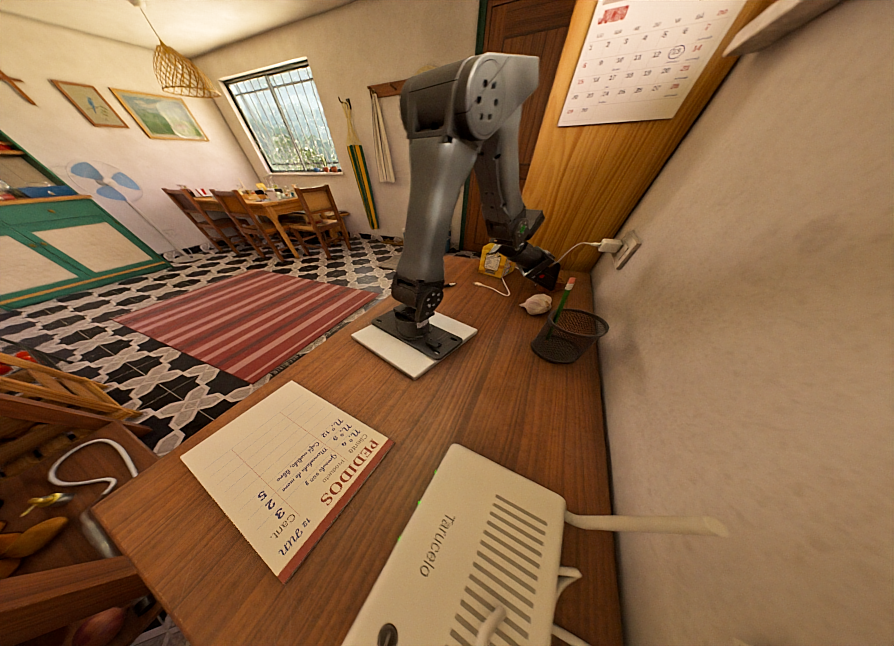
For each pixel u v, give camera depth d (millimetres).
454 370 363
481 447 265
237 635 162
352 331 454
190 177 2653
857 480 98
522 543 178
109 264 2148
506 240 455
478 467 223
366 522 212
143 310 1766
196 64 2352
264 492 228
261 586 181
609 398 307
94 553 545
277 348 1362
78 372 1242
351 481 234
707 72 362
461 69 174
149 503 227
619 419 268
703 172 314
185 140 2515
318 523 207
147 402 1072
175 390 1126
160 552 198
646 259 370
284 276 2249
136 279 2283
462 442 270
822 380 120
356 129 2217
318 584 181
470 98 181
